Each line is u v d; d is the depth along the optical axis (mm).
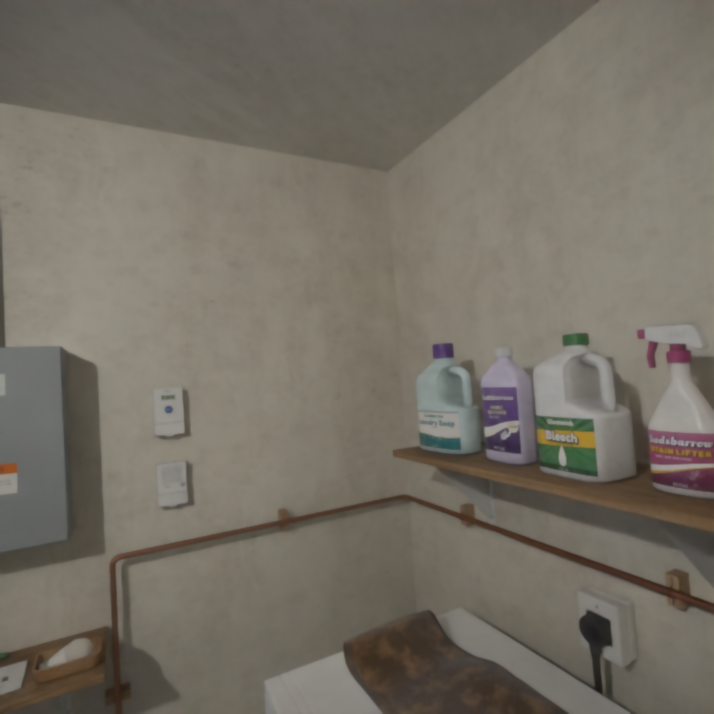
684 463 707
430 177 1545
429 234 1562
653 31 905
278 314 1539
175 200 1408
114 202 1329
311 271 1605
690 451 700
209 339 1430
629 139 954
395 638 1091
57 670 1027
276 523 1439
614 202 988
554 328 1134
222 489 1420
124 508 1293
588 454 817
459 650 1107
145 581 1307
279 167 1573
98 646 1124
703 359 850
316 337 1598
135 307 1338
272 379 1516
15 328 1202
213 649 1380
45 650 1152
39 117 1256
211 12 965
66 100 1225
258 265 1517
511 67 1204
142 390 1333
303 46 1081
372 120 1414
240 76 1173
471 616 1278
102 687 1243
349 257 1678
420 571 1686
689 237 863
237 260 1486
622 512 998
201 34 1024
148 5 938
